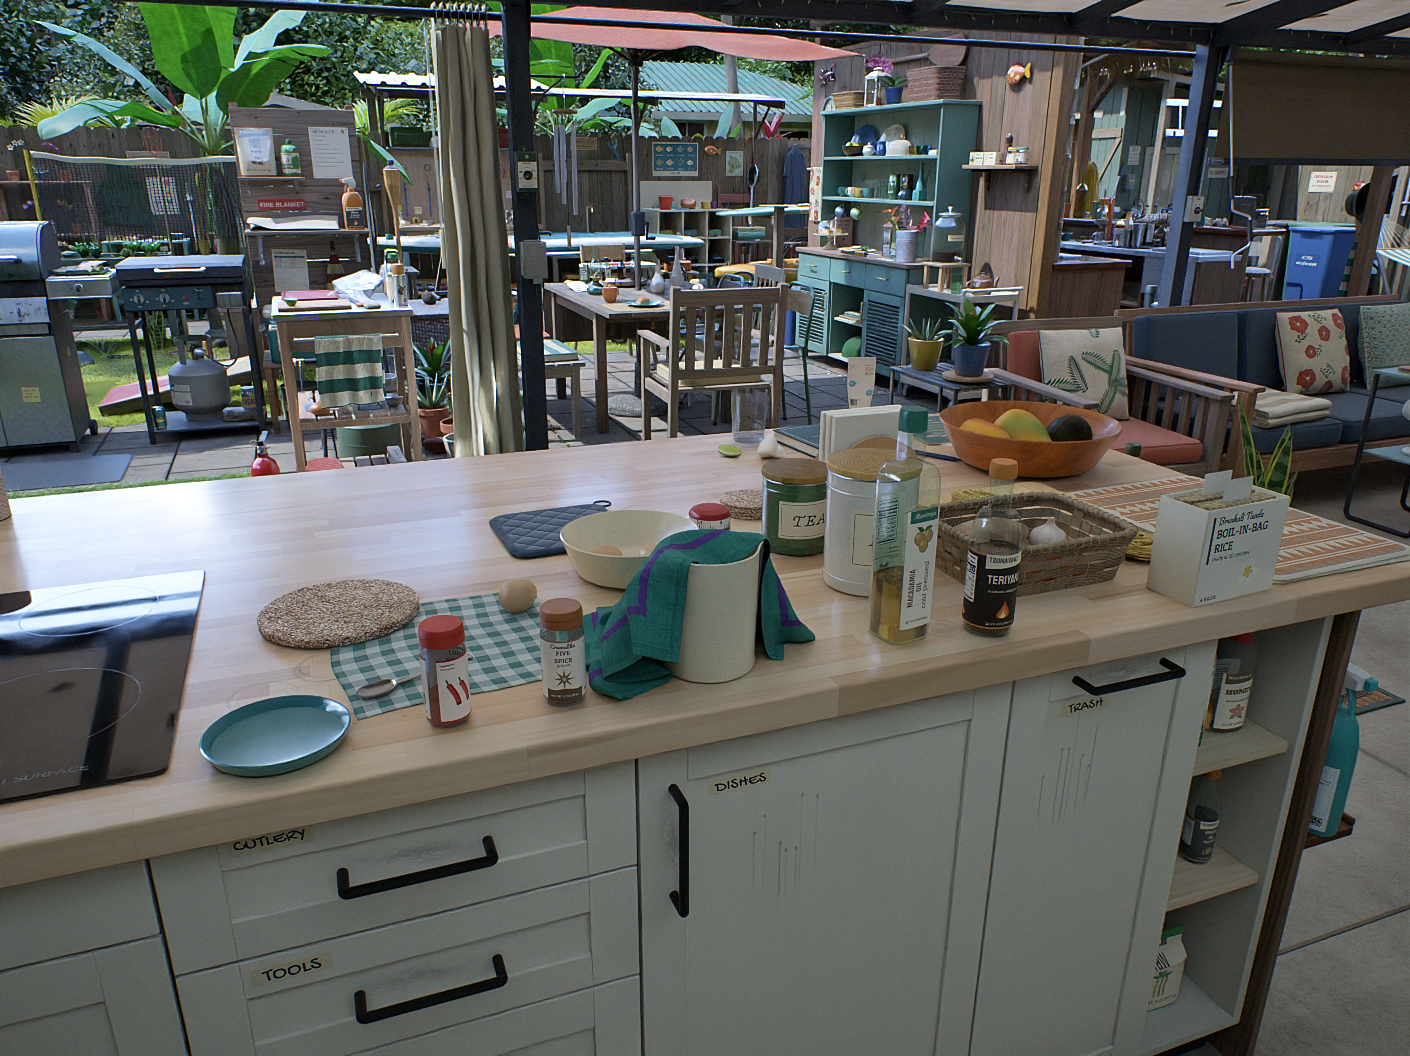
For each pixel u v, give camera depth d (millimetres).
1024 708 1252
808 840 1199
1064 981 1467
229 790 908
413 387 4269
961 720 1219
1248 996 1691
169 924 935
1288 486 3429
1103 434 1906
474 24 6001
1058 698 1268
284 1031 1022
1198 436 4345
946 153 6451
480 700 1063
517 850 1055
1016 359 4570
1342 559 1437
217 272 5381
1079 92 11709
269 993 1002
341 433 4899
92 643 1174
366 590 1304
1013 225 6272
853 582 1318
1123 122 10825
